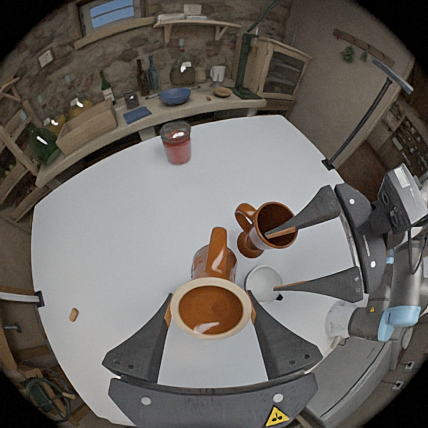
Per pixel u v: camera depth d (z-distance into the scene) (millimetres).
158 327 94
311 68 679
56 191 400
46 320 201
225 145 506
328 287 105
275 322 93
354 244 107
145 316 280
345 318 220
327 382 334
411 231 51
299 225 150
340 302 279
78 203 384
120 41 388
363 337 136
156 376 59
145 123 657
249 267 343
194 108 709
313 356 51
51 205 373
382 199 64
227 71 973
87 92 605
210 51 737
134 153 476
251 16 401
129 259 332
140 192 410
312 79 760
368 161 2218
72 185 413
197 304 132
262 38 467
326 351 231
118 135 629
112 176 431
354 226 106
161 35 471
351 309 225
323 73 620
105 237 349
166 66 762
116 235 354
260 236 219
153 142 501
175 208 395
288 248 365
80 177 428
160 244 354
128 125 617
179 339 263
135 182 424
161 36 479
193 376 219
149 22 318
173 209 393
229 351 255
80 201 388
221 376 221
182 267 335
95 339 227
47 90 329
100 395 123
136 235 359
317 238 380
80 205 382
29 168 431
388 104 276
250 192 428
